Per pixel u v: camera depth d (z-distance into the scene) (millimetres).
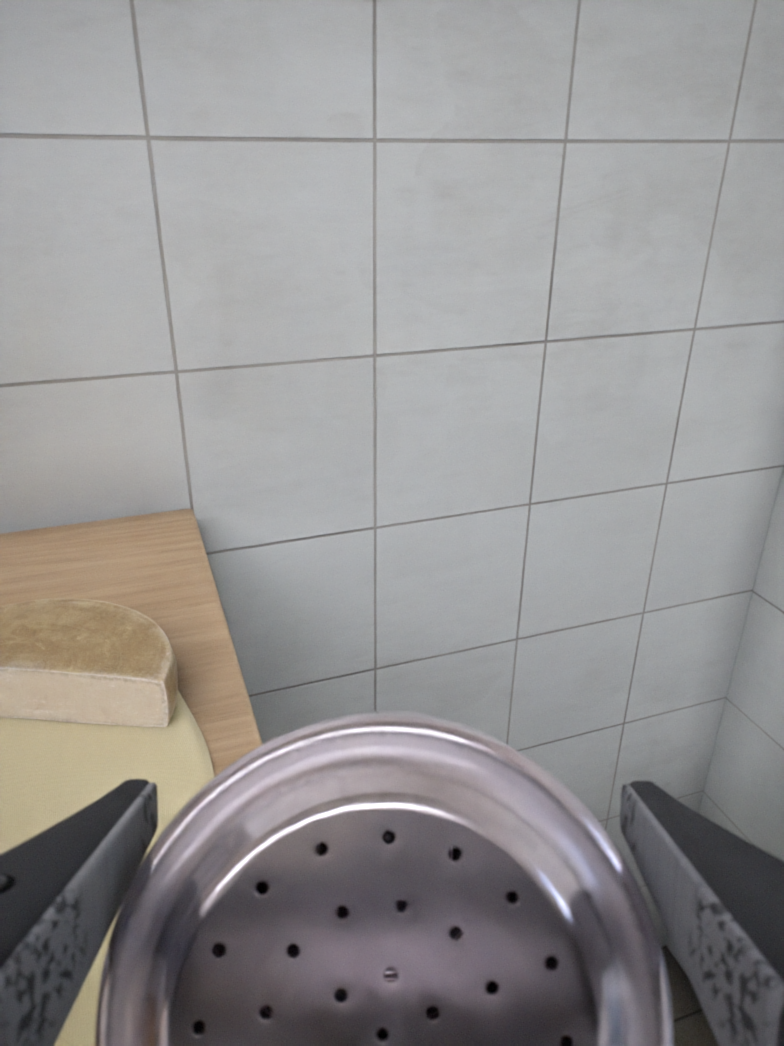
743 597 885
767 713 889
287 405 606
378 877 90
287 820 92
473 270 612
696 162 638
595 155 606
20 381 535
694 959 88
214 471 609
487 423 675
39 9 456
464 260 606
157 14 476
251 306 566
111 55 476
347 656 729
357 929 89
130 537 553
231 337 570
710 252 678
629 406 718
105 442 571
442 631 756
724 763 970
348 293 586
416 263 594
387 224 574
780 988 71
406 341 618
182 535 557
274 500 637
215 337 566
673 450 759
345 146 542
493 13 539
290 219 550
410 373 630
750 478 810
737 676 926
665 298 683
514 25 547
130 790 111
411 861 90
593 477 739
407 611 731
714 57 606
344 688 744
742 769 941
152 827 113
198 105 502
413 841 91
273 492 633
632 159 618
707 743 978
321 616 700
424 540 704
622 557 796
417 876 90
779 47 621
